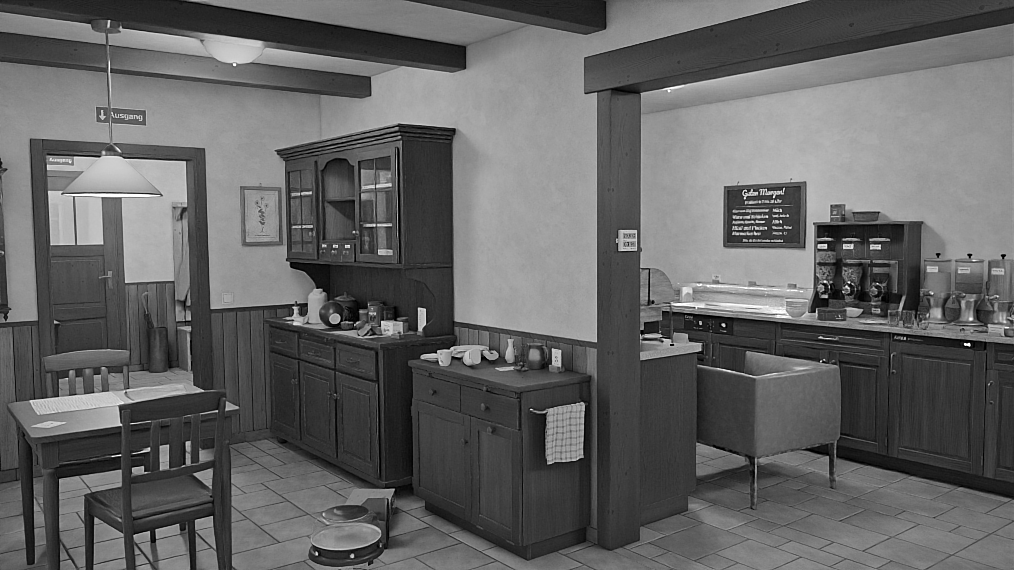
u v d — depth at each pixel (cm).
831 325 525.1
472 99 454.4
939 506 439.2
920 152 539.9
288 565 368.5
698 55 327.4
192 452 313.3
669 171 711.3
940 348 473.4
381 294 542.4
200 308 560.6
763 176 636.2
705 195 681.6
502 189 436.5
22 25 403.9
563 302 401.6
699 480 488.2
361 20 399.6
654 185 725.8
